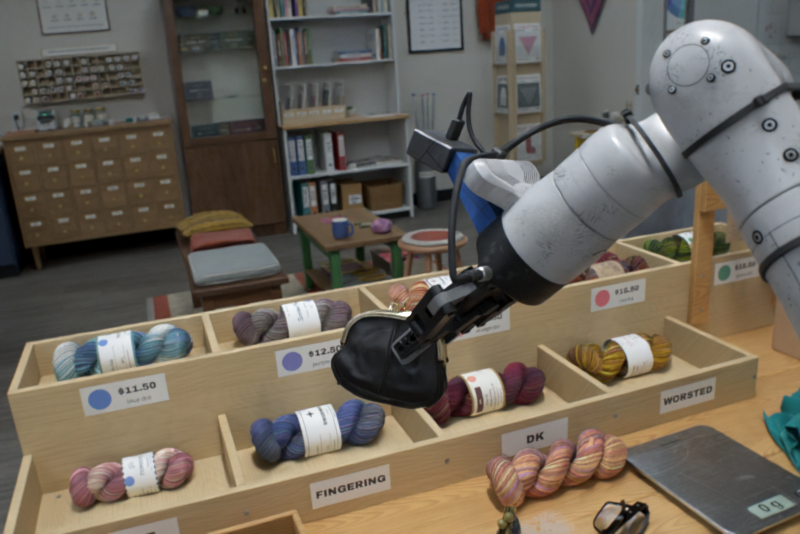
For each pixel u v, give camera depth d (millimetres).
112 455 1026
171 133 4858
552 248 496
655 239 1446
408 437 1098
